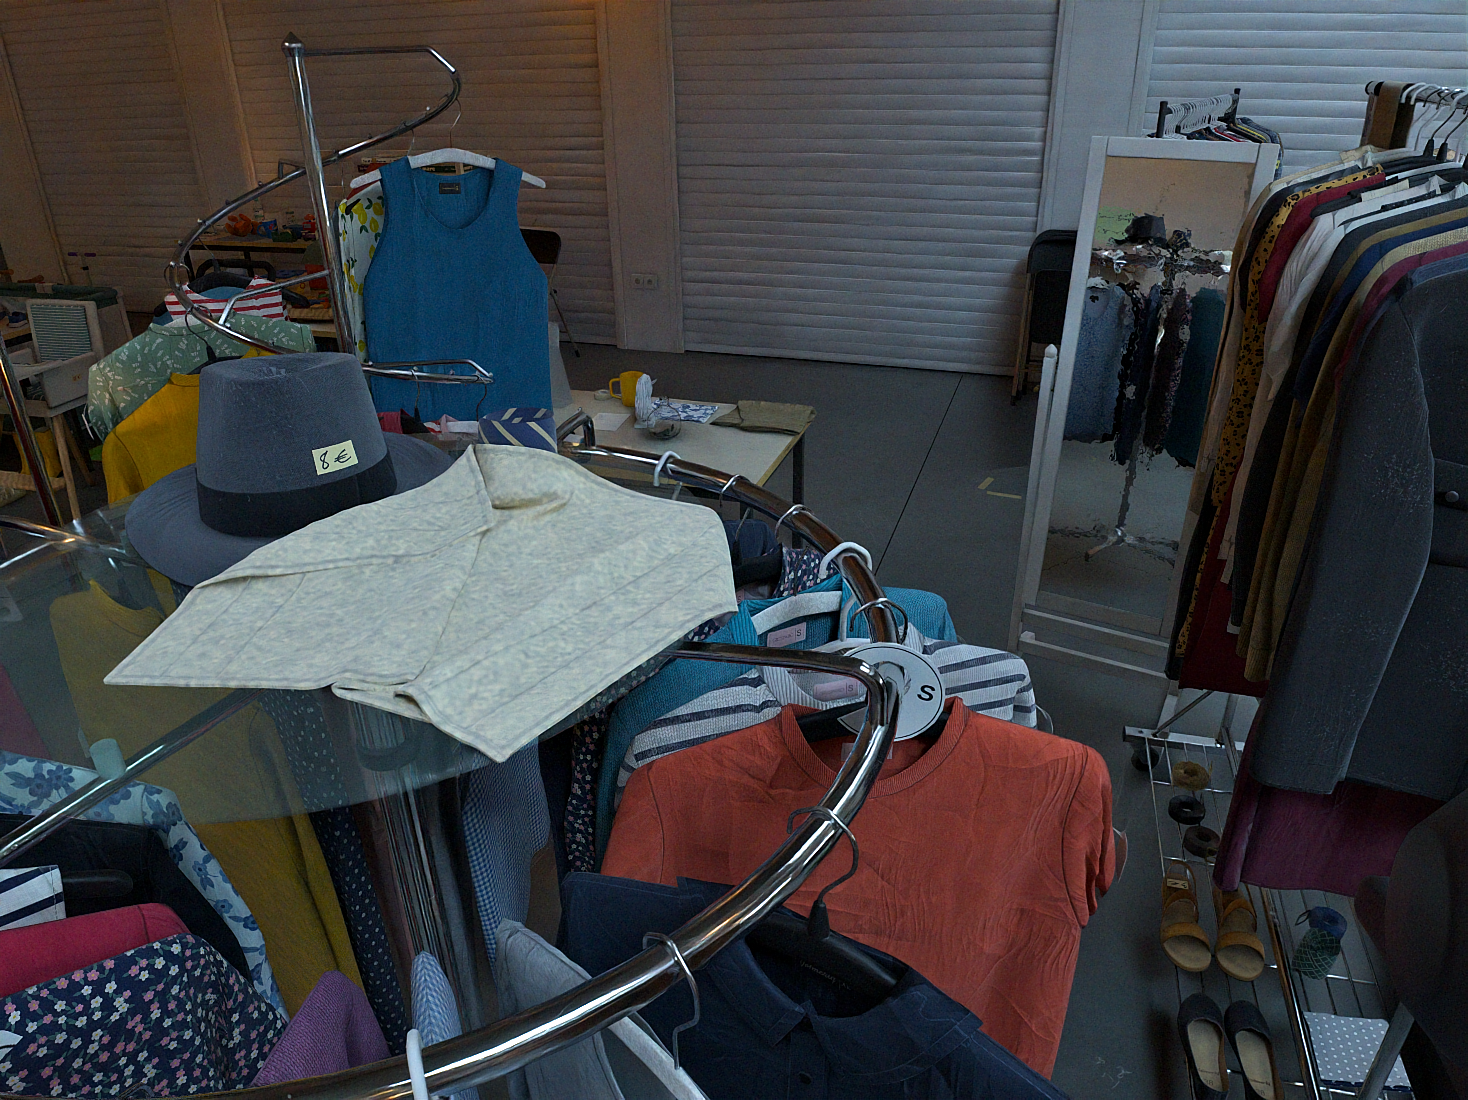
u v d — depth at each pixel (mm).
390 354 2130
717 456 2769
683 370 6045
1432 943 122
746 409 3051
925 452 4777
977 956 1030
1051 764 914
